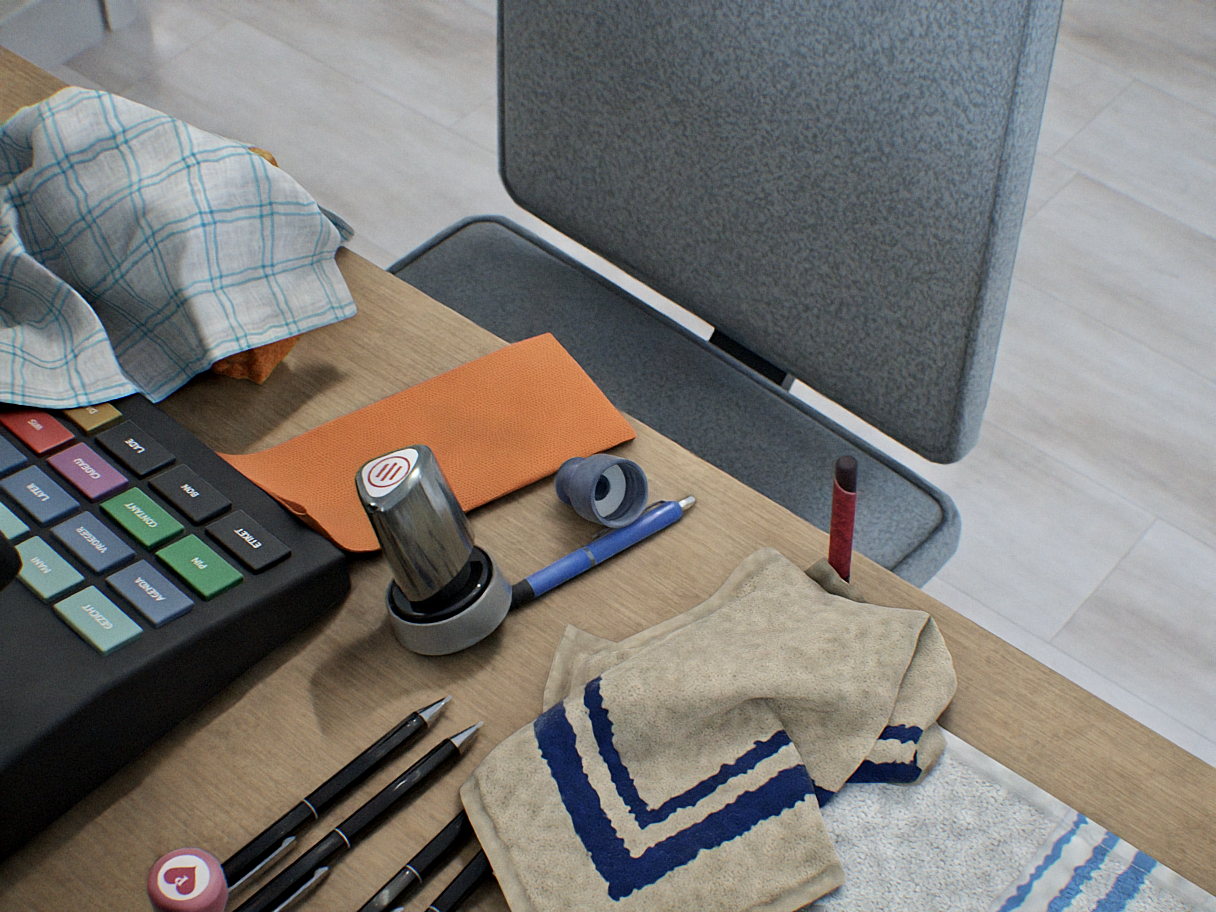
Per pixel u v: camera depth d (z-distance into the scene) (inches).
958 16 45.25
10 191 39.99
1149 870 32.59
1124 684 72.01
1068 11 98.08
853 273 51.92
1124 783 33.91
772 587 35.38
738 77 51.42
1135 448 79.29
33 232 40.26
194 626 34.33
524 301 58.91
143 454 37.37
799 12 48.86
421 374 40.71
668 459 39.01
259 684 35.89
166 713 34.60
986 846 33.03
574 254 87.54
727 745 33.82
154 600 34.49
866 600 36.65
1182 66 95.06
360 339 41.42
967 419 52.43
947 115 46.91
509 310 58.61
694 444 55.05
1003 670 35.54
